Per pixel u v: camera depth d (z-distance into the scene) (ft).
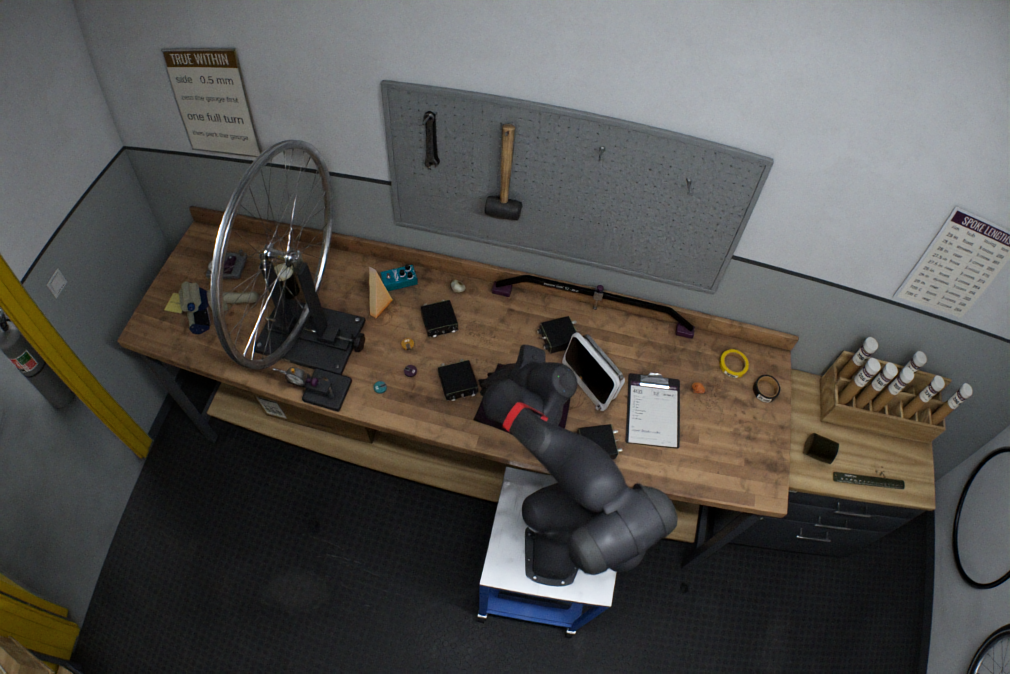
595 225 5.769
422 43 4.607
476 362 6.219
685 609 7.489
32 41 4.216
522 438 4.064
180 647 6.659
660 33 4.048
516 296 6.721
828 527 6.415
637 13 3.963
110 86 5.578
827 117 4.154
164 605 6.987
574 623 6.649
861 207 4.723
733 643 7.167
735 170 4.809
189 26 4.776
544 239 6.097
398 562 7.771
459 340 6.361
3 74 3.982
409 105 5.110
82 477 7.939
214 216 7.051
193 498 8.014
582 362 5.889
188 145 6.181
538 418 4.106
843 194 4.686
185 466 8.295
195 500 8.000
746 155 4.638
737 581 7.712
